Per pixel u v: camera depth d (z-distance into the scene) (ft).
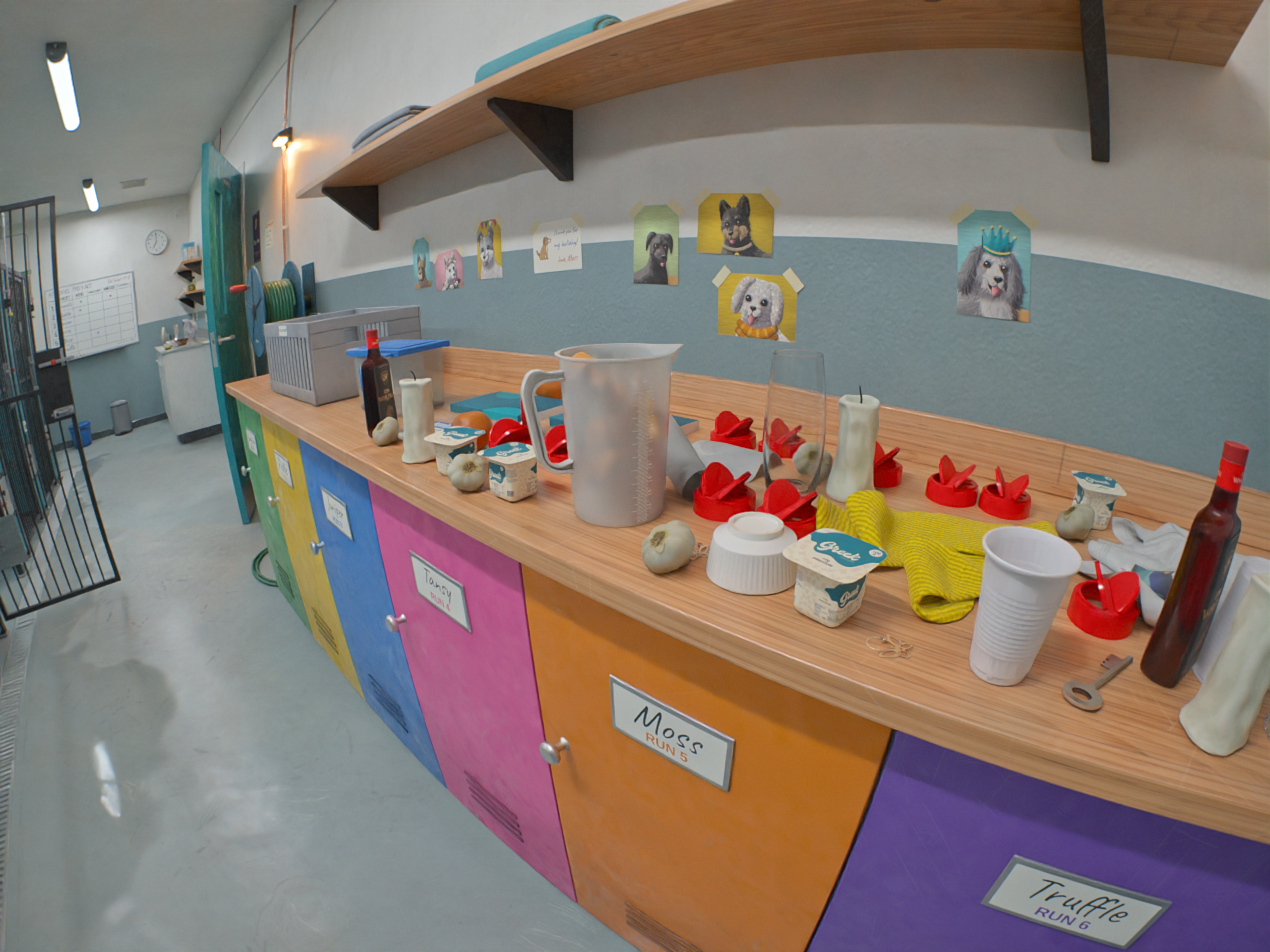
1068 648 1.156
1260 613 0.662
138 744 3.784
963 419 2.347
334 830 3.506
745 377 3.050
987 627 1.068
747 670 1.479
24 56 3.825
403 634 3.174
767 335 2.891
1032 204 1.871
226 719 4.430
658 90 2.854
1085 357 1.906
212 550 7.818
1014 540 1.136
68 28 3.841
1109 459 1.885
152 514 9.089
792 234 2.643
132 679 4.630
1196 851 0.708
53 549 7.259
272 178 7.691
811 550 1.371
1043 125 1.716
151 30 4.993
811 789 1.435
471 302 4.483
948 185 2.084
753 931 1.812
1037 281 1.961
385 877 3.189
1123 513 1.876
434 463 2.555
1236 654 0.706
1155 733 0.824
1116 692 0.972
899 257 2.337
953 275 2.200
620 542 1.813
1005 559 1.149
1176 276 1.540
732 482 1.923
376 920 2.827
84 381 14.645
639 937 2.488
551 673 2.134
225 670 5.134
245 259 9.683
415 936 2.768
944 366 2.344
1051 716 0.954
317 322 3.673
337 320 3.797
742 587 1.505
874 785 1.324
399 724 3.917
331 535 3.685
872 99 2.159
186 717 4.316
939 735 1.038
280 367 4.245
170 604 6.199
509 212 3.919
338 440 2.960
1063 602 1.348
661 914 2.229
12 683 3.903
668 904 2.152
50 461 10.311
